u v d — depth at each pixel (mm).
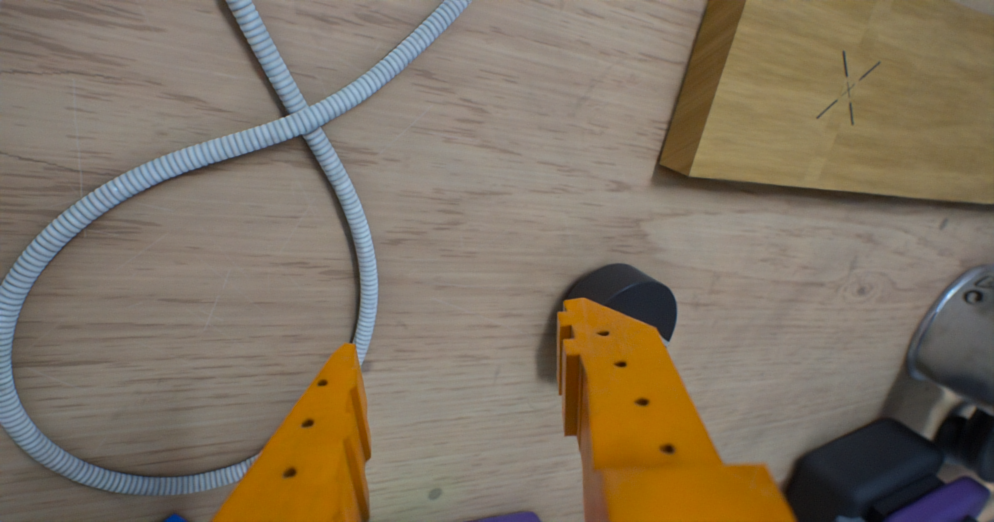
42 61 147
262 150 179
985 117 330
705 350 334
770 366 375
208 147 164
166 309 186
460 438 273
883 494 428
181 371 197
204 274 187
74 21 146
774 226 314
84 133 157
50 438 187
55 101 151
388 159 199
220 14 159
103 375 186
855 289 383
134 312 182
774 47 234
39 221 161
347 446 86
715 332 331
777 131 256
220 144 165
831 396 435
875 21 255
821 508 438
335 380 98
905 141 305
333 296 212
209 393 205
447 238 223
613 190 251
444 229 221
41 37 145
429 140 203
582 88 223
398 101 192
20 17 142
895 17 260
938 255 417
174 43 157
